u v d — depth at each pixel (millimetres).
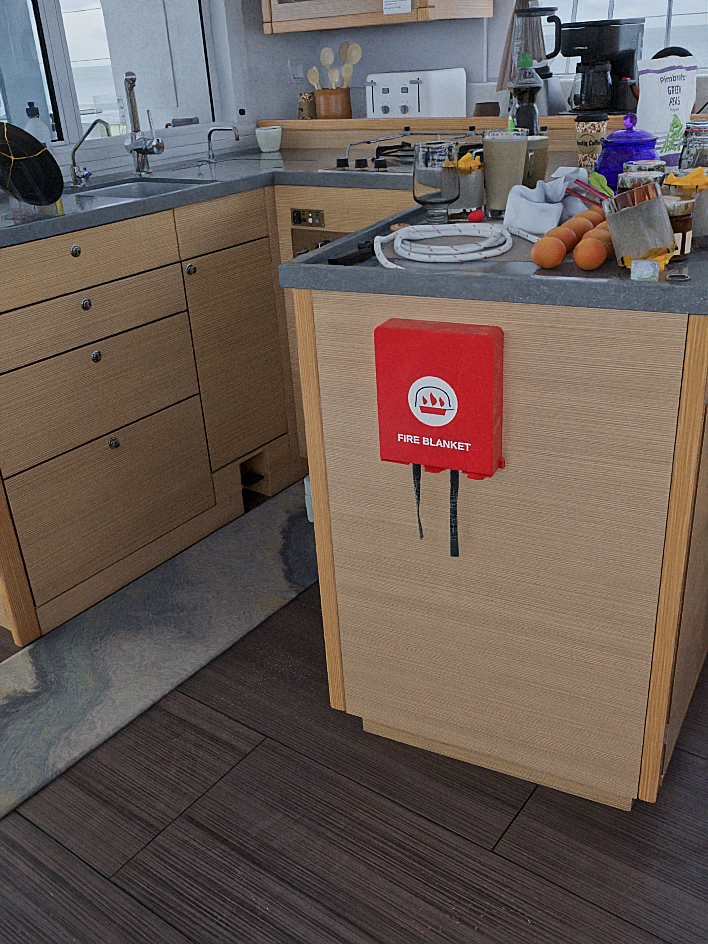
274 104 3200
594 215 1390
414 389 1265
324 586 1570
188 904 1414
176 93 3282
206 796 1618
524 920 1351
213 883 1447
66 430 2033
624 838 1476
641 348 1141
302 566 2307
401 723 1627
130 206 2027
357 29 3207
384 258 1332
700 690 1793
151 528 2316
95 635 2085
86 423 2074
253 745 1730
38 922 1401
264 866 1471
